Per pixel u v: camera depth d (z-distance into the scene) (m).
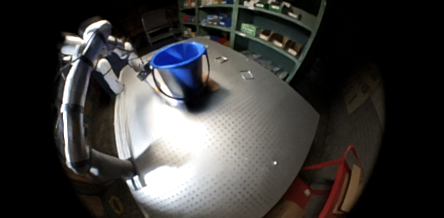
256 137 0.445
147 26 2.756
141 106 0.522
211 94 0.591
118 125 0.400
